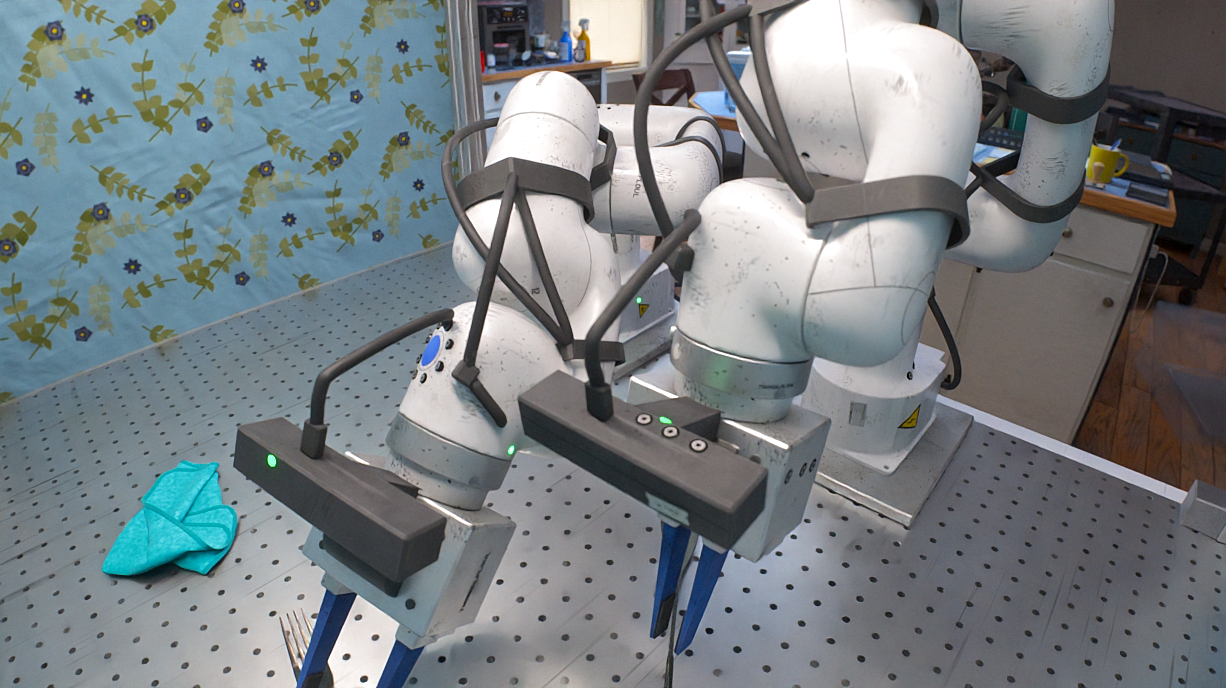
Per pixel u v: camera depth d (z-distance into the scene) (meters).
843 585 0.487
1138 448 1.965
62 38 0.604
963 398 1.984
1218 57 3.351
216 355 0.791
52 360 0.707
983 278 1.808
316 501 0.287
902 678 0.410
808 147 0.308
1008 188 0.437
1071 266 1.624
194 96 0.749
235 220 0.848
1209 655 0.392
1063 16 0.317
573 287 0.426
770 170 2.160
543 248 0.408
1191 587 0.452
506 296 0.419
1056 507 0.553
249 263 0.884
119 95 0.678
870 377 0.585
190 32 0.716
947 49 0.268
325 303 0.929
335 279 1.001
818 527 0.544
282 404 0.698
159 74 0.706
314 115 0.885
